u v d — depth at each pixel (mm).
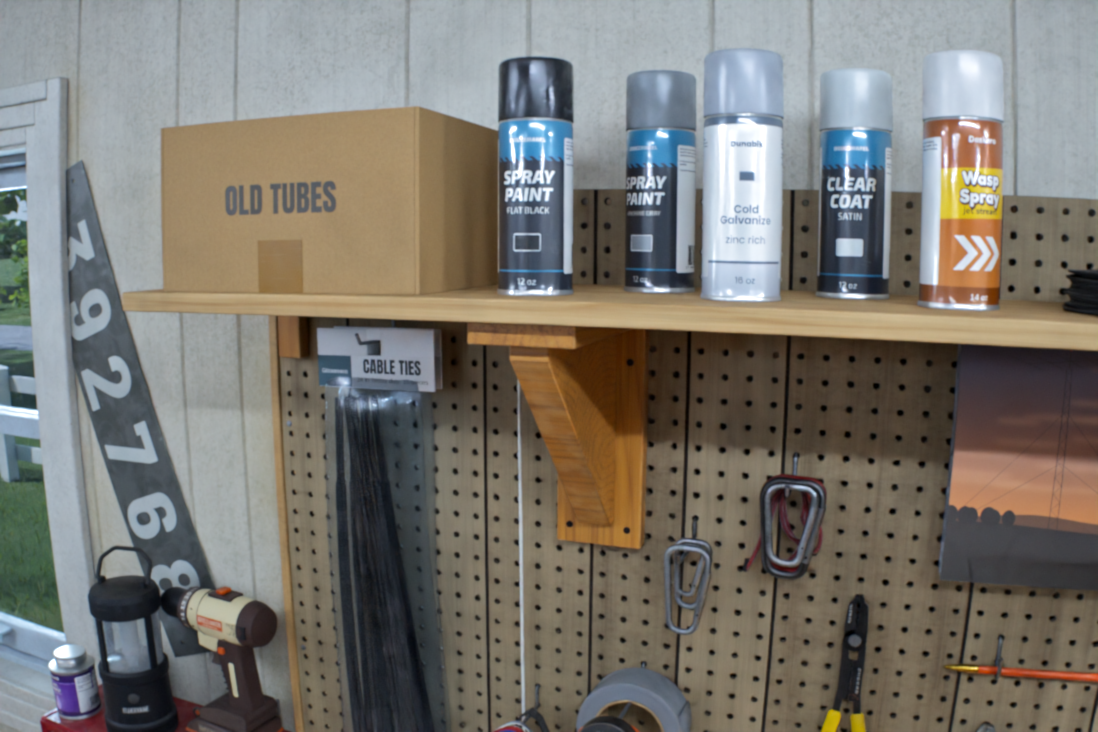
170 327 1203
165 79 1154
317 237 793
